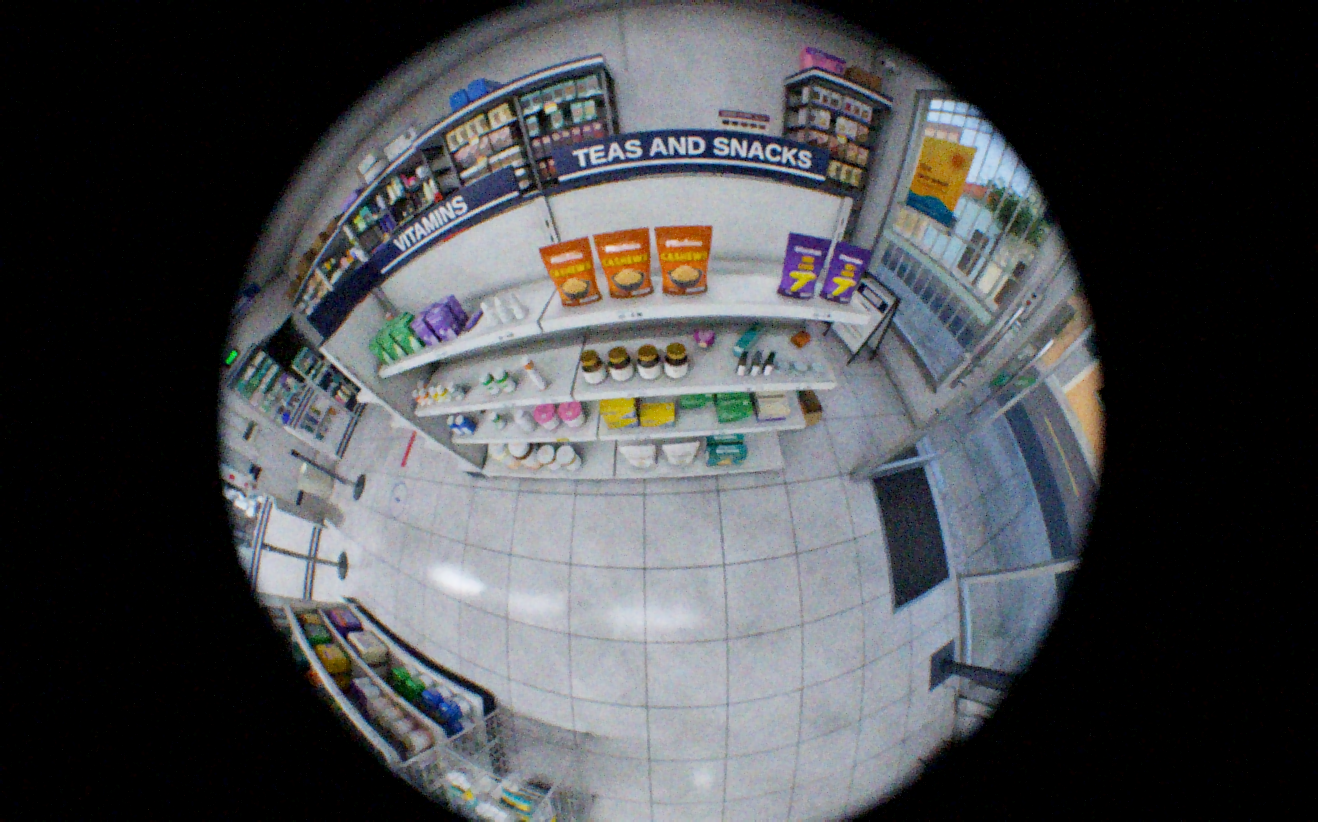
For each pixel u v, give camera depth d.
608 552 1.172
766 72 0.582
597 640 0.916
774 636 0.859
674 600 1.023
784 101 0.786
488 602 0.994
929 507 1.022
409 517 1.258
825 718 0.504
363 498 1.325
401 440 1.666
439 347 0.566
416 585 0.981
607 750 0.523
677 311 0.539
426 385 0.819
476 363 0.906
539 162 1.179
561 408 0.977
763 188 0.447
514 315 0.578
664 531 1.216
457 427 1.009
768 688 0.697
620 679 0.794
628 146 0.365
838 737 0.396
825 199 0.433
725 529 1.195
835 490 1.223
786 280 0.492
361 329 0.483
